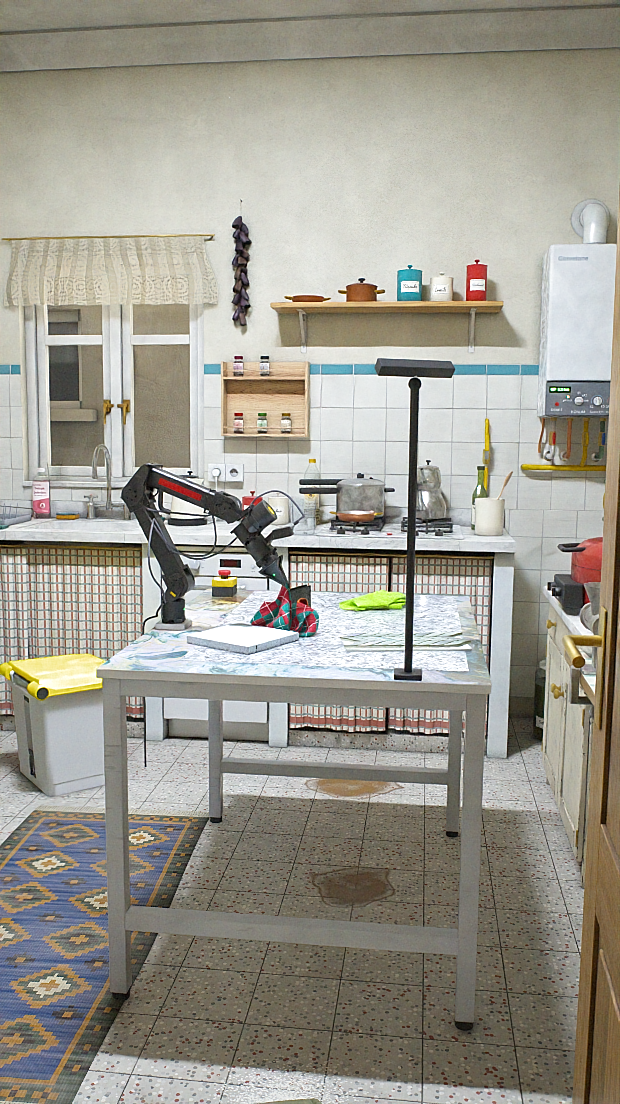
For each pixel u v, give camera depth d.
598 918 1.342
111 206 4.298
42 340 4.506
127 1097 1.846
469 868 2.017
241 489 4.389
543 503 4.226
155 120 4.223
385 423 4.268
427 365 1.919
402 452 4.274
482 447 4.227
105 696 2.069
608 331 3.816
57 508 4.493
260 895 2.669
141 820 3.165
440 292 4.018
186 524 4.151
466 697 1.971
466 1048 2.006
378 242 4.172
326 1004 2.159
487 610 3.766
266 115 4.161
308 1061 1.961
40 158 4.310
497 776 3.615
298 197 4.190
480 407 4.206
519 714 4.368
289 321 4.266
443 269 4.153
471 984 2.051
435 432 4.245
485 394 4.196
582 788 2.687
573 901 2.647
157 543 2.448
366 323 4.224
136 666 2.076
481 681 1.977
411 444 1.938
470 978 2.049
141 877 2.760
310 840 3.034
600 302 3.805
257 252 4.243
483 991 2.214
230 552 3.849
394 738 3.889
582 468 4.133
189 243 4.276
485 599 3.761
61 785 3.385
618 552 1.302
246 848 2.970
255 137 4.179
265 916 2.127
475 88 4.038
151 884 2.718
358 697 1.998
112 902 2.131
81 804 3.306
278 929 2.090
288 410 4.308
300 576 3.824
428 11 3.912
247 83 4.153
